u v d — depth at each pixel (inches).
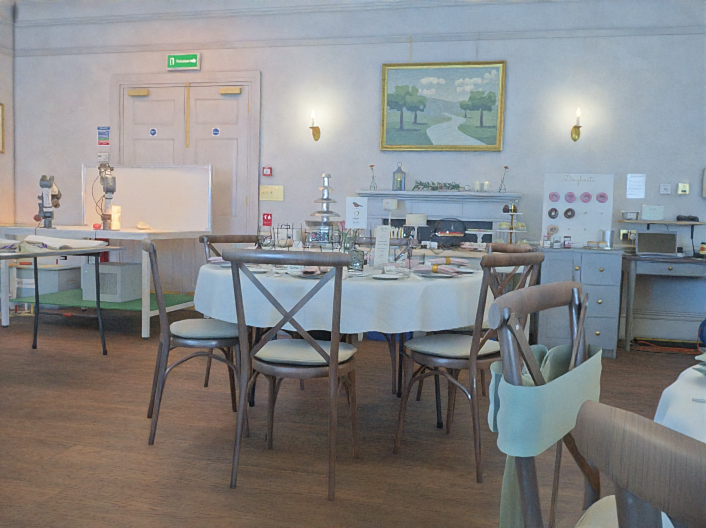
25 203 272.86
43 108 267.89
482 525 82.90
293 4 239.39
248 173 249.42
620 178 219.50
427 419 126.66
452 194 224.80
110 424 118.18
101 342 191.91
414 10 231.24
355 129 238.93
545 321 192.11
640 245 208.94
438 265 109.54
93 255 172.36
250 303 100.91
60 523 80.08
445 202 229.42
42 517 81.48
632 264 198.91
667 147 215.54
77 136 265.15
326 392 144.22
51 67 265.78
